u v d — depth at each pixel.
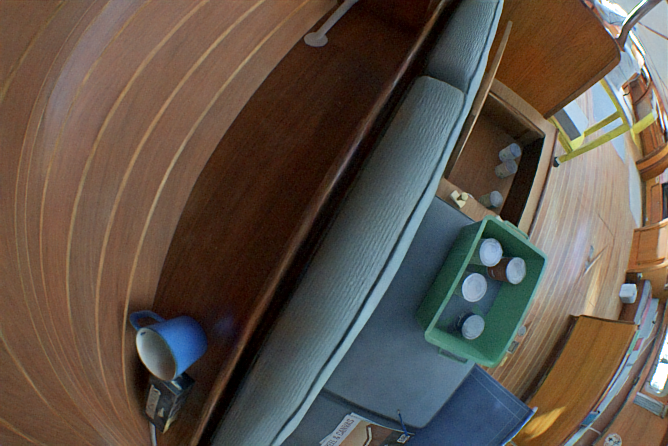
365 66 0.368
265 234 0.324
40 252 0.070
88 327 0.158
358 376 0.617
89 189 0.160
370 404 0.605
